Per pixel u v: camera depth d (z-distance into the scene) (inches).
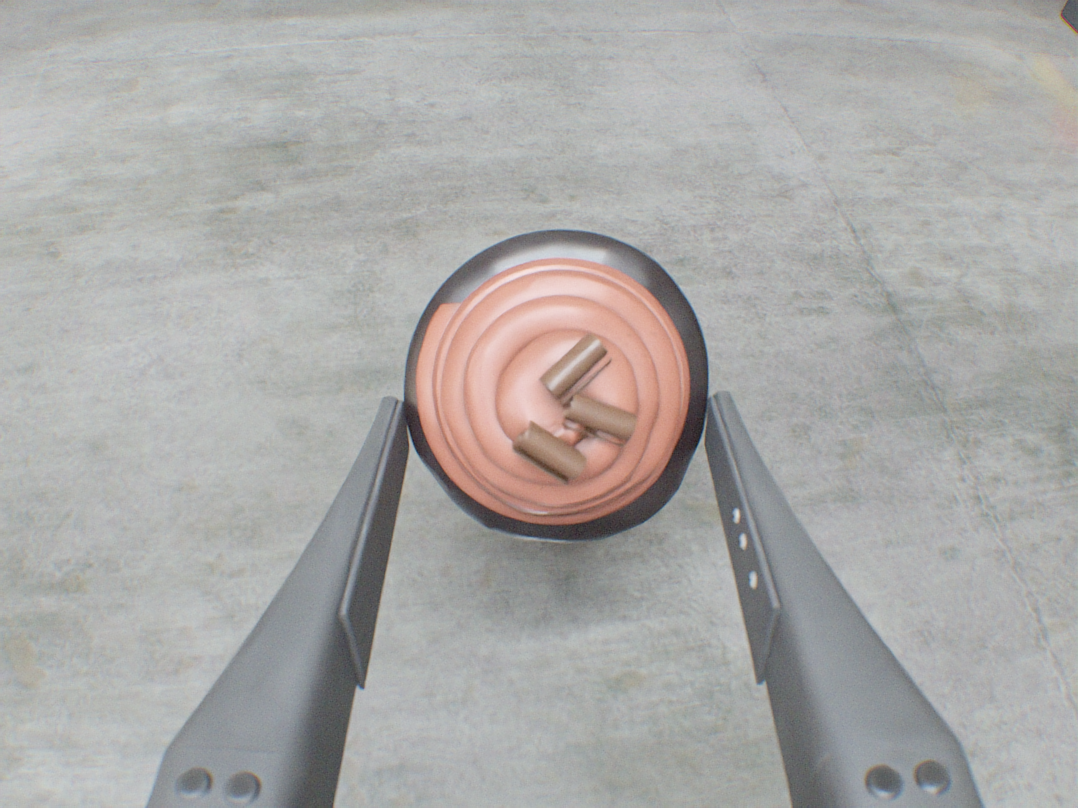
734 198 14.23
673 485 6.96
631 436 6.22
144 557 9.64
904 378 12.19
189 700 8.72
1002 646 9.77
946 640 9.79
